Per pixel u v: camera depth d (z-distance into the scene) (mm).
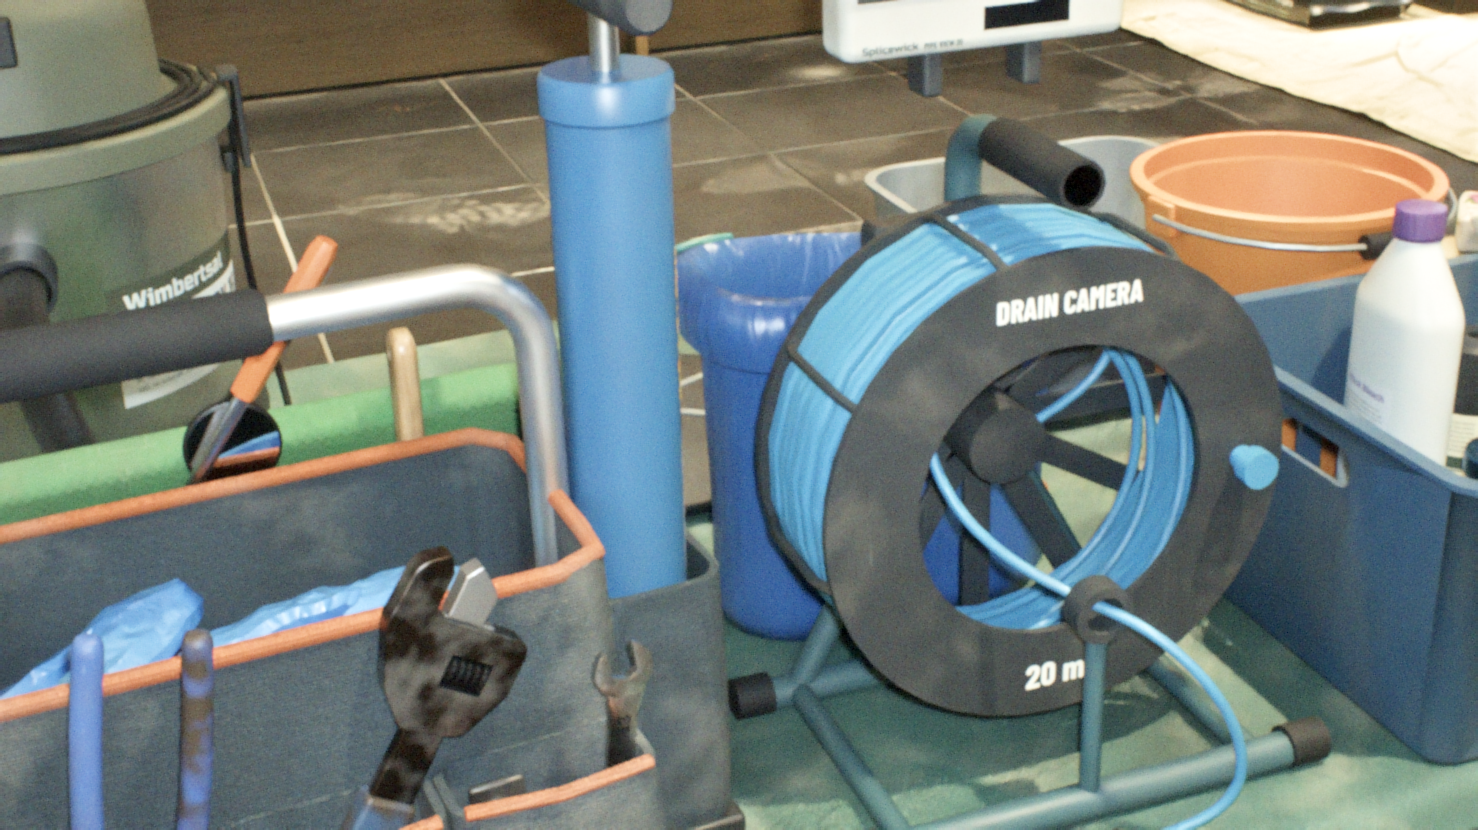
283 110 2546
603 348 889
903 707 1119
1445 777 1033
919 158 2213
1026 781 1044
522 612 849
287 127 2459
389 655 808
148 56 1291
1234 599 1209
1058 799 995
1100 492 1375
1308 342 1241
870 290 966
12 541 909
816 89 2543
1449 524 977
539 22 2723
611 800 844
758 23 2841
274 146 2373
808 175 2164
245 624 919
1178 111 2367
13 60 1187
